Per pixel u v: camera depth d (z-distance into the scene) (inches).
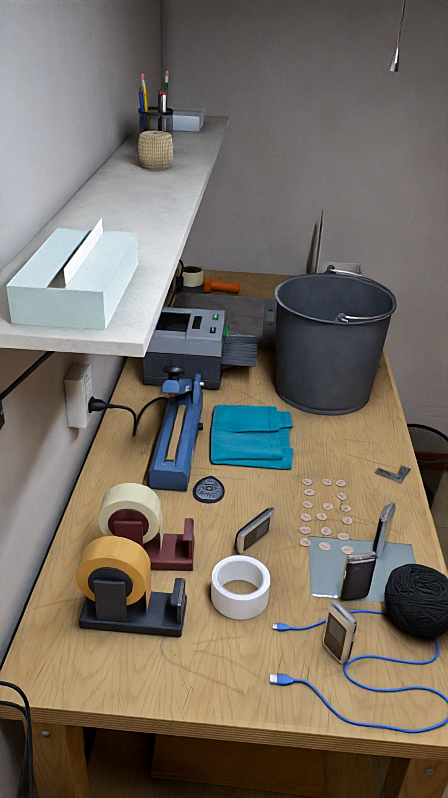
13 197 38.90
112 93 60.90
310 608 45.59
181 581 43.68
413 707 39.65
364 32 82.59
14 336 31.45
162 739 63.39
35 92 41.25
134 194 51.53
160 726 38.88
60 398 51.38
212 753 62.43
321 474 57.90
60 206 47.91
